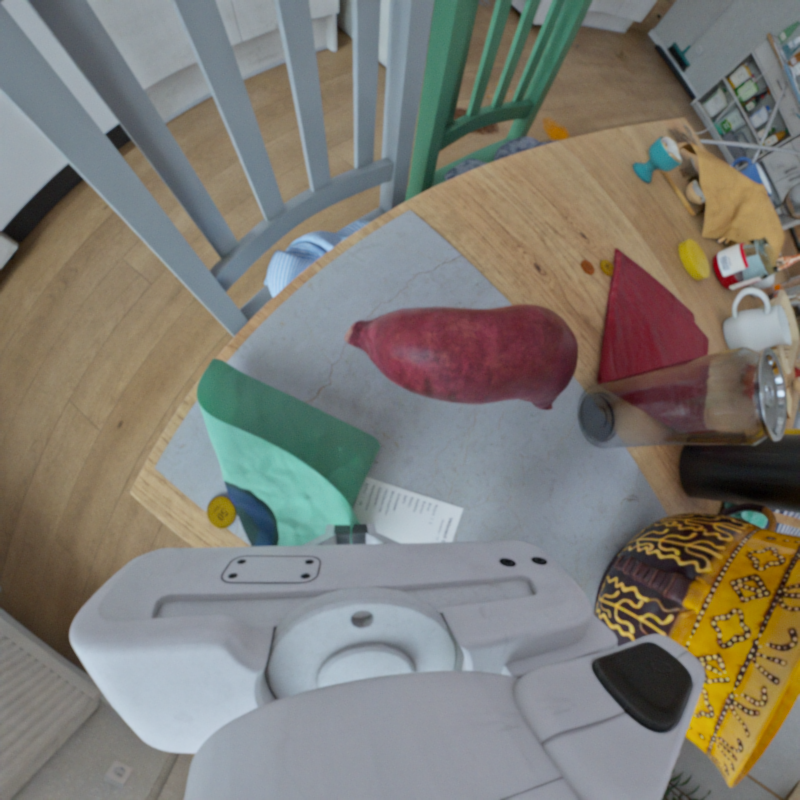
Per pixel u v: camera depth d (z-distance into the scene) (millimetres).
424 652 90
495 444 245
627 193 241
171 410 578
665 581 211
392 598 78
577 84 696
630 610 235
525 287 225
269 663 67
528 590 125
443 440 227
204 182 381
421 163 304
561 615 107
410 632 84
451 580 117
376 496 215
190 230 429
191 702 51
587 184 218
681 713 53
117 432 500
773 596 146
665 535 247
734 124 1026
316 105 120
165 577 72
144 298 434
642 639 77
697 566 201
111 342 419
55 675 357
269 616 77
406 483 223
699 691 60
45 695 300
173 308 494
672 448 342
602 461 295
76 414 411
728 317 364
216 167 376
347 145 526
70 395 385
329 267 160
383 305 184
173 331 516
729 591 174
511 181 190
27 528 363
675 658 69
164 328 499
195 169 346
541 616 105
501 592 120
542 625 101
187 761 631
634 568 243
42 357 299
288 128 415
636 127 217
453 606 101
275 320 156
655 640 78
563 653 107
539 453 263
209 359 597
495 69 549
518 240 211
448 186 172
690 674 63
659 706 54
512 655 97
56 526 426
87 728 401
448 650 94
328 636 72
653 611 214
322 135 159
